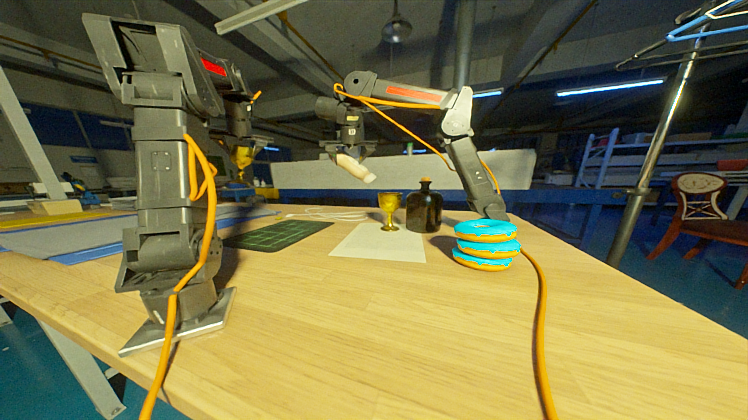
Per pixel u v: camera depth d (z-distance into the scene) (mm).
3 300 1097
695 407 139
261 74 4369
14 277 355
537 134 9970
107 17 201
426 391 154
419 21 2953
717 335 199
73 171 4397
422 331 212
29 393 732
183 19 2815
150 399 149
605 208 3959
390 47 3542
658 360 174
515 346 191
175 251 210
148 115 222
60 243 517
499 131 8339
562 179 4945
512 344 194
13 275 362
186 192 225
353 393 153
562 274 322
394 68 4247
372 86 421
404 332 211
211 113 264
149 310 203
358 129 488
